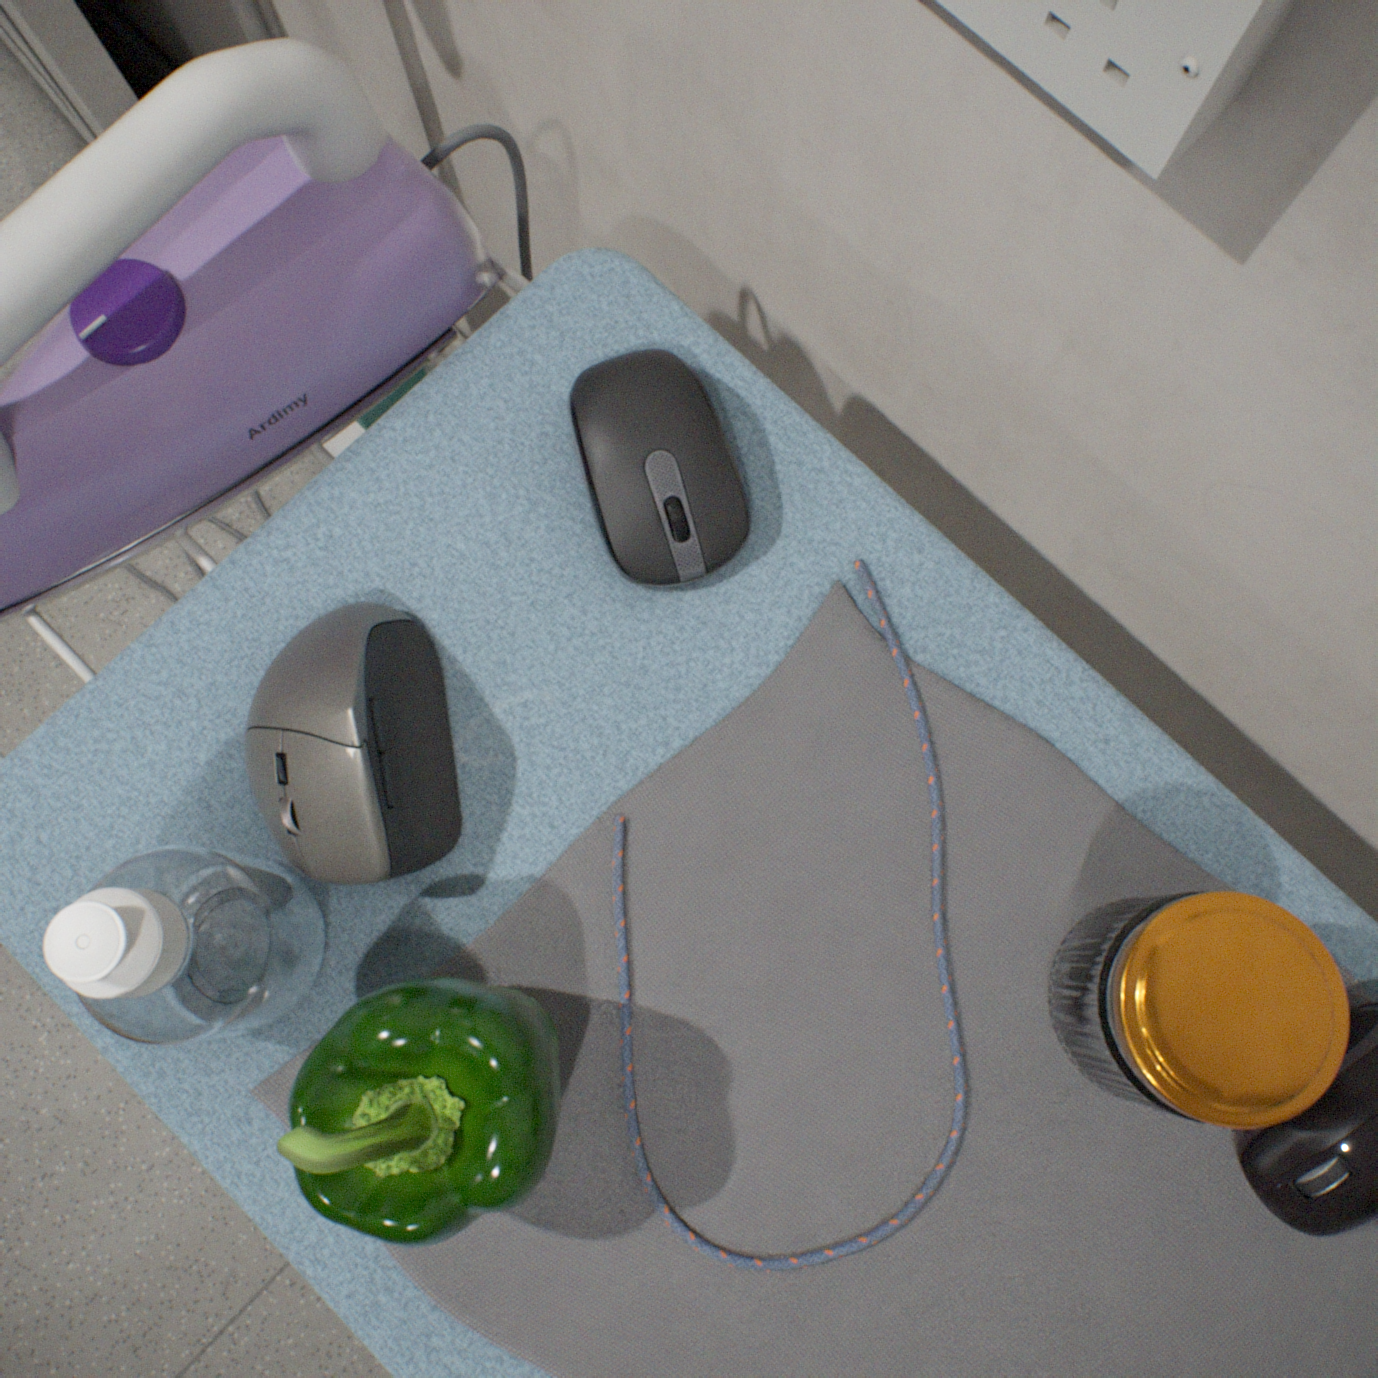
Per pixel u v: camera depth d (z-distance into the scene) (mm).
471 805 497
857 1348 457
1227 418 506
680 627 514
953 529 788
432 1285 458
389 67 919
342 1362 1257
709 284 785
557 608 515
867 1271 462
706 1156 470
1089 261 496
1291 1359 458
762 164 627
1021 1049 479
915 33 472
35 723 1389
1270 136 388
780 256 687
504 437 530
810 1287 461
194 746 501
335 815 443
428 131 960
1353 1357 458
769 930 488
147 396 478
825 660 510
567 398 515
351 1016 402
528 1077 390
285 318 487
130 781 498
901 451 759
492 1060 383
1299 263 417
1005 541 745
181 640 510
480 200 991
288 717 450
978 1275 463
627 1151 470
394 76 925
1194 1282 463
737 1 541
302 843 455
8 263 411
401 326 525
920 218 560
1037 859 495
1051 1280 462
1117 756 505
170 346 475
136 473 495
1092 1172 470
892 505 527
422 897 490
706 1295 460
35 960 483
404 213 495
